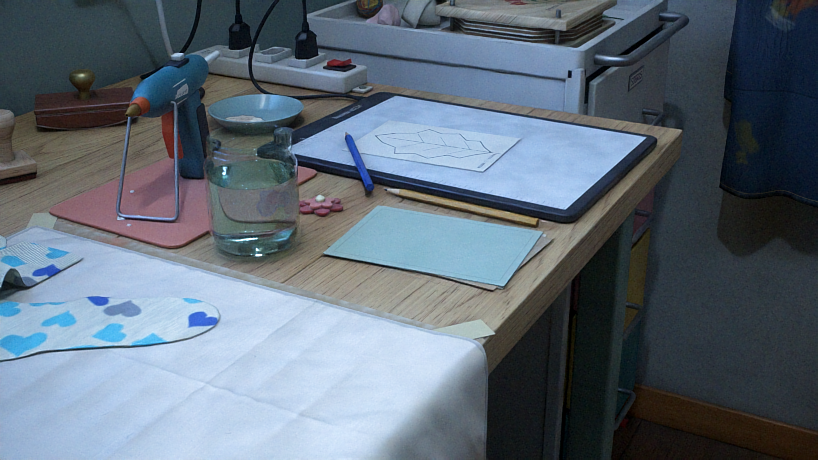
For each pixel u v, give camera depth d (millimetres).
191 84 876
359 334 673
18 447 558
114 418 584
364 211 870
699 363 1795
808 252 1629
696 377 1807
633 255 1543
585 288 1115
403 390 607
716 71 1595
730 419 1792
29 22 1128
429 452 603
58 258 774
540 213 851
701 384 1808
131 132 1065
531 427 1422
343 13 1427
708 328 1762
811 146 1482
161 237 811
